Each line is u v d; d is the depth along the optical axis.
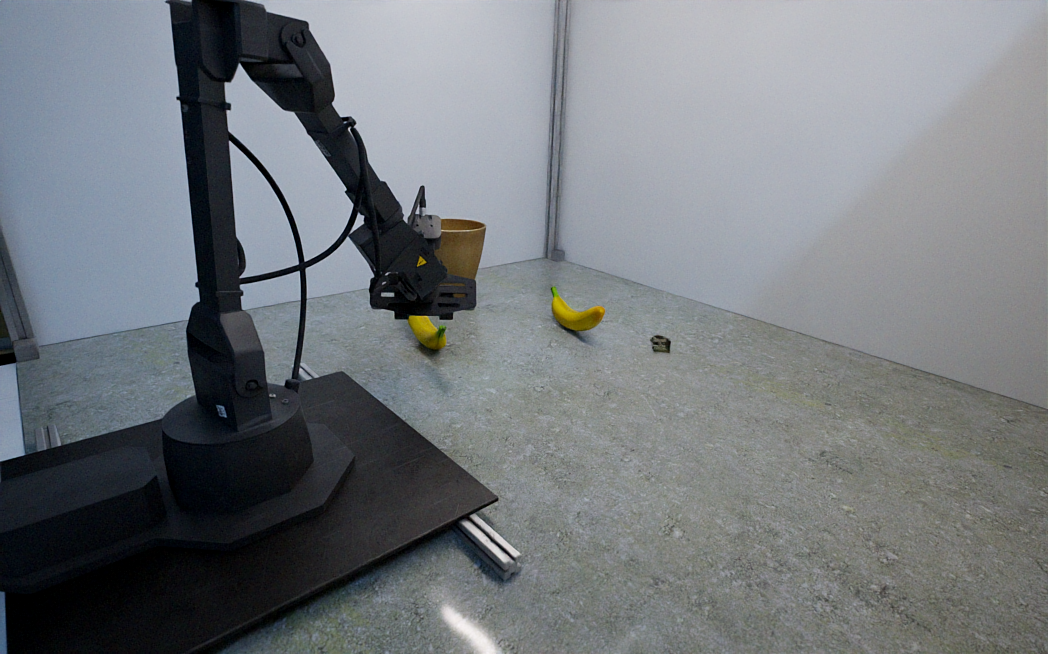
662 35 1.251
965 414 0.864
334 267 1.244
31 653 0.407
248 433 0.534
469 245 1.208
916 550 0.583
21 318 0.896
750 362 1.012
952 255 0.941
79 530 0.476
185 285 1.062
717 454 0.732
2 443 0.691
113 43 0.895
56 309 0.946
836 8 0.990
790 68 1.068
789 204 1.123
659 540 0.580
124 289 1.000
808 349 1.081
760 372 0.974
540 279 1.443
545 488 0.651
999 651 0.475
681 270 1.345
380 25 1.157
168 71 0.951
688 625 0.485
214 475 0.525
